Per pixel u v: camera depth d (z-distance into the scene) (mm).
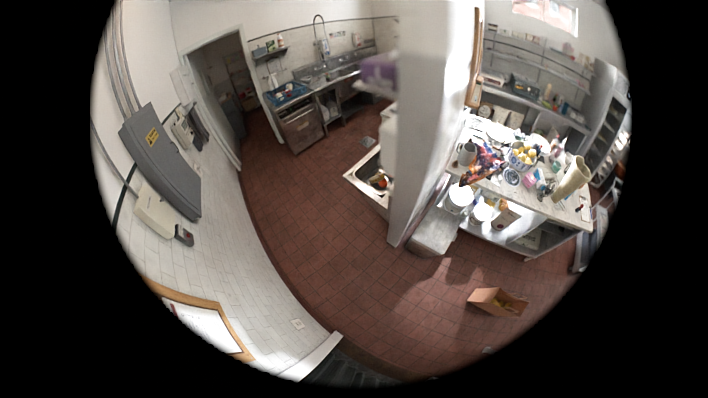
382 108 3207
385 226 1293
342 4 2504
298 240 1191
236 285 294
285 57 2162
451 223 769
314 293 714
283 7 1796
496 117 1839
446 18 177
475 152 733
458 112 510
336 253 1086
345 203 1572
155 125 319
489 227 843
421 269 848
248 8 1428
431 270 814
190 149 792
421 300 581
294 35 2127
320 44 2487
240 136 2791
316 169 2035
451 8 163
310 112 2177
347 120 2979
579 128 550
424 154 339
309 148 2415
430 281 723
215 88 3000
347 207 1527
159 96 467
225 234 617
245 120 3545
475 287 501
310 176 1936
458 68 283
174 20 655
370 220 1371
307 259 1018
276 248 1080
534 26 1010
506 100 1945
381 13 2950
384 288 753
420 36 223
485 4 1477
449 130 434
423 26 210
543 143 637
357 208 1507
